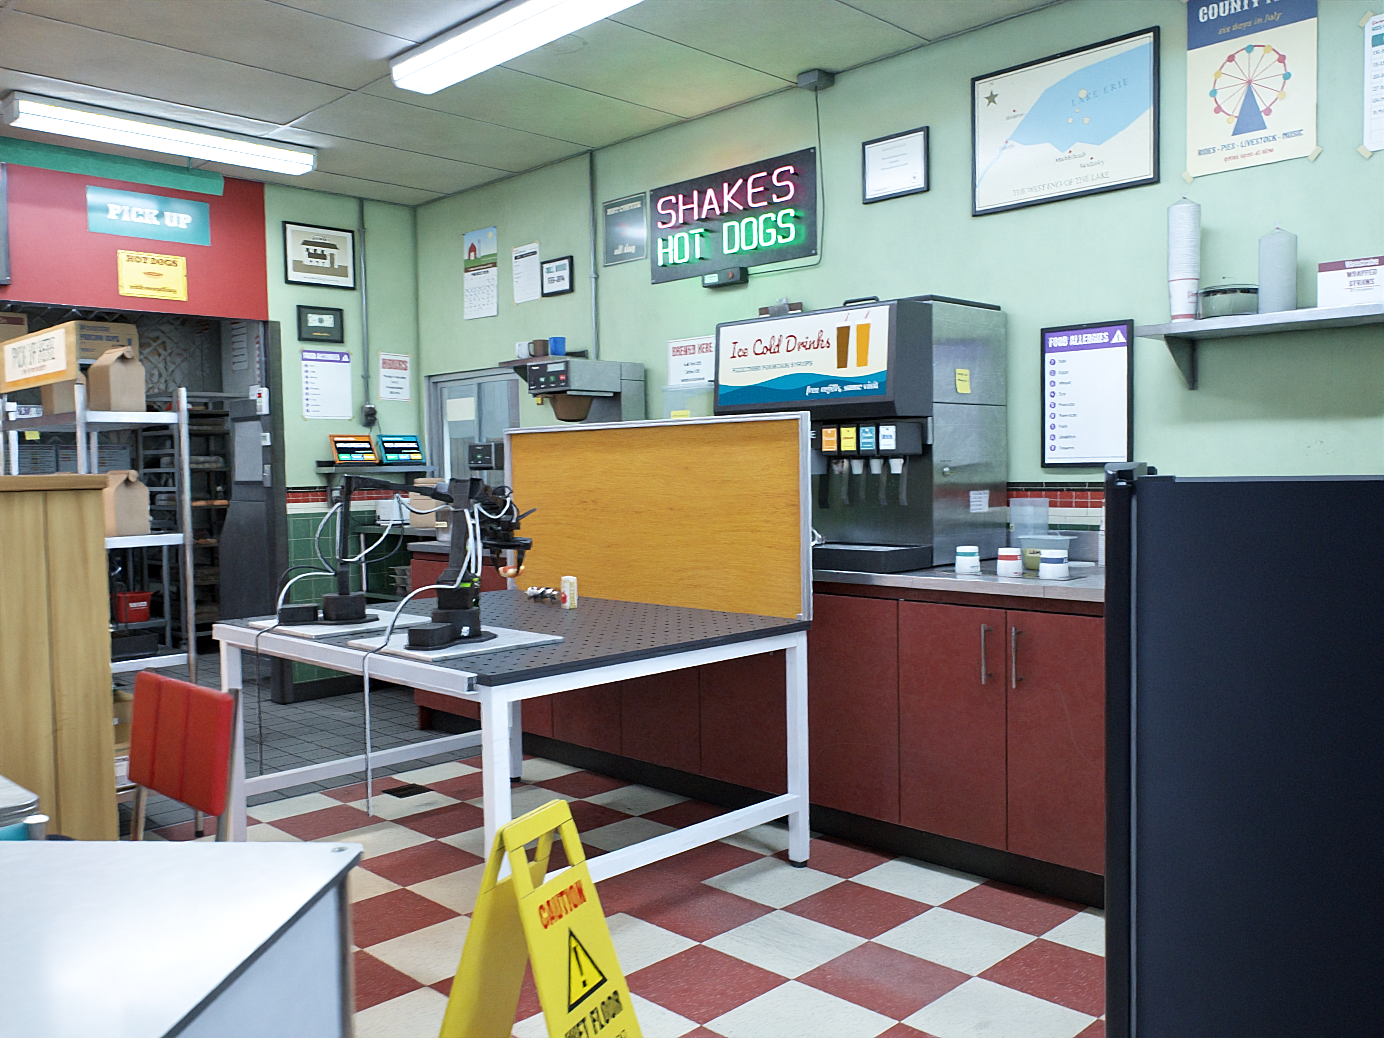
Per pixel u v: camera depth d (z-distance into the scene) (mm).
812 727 3697
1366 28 3144
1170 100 3530
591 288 5486
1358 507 1740
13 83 4364
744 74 4410
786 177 4604
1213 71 3431
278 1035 899
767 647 3336
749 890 3299
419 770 4680
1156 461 3612
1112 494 1895
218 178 5380
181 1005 743
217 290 5760
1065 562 3246
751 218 4699
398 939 2997
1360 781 1757
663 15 3816
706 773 4048
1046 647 3107
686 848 3116
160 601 7932
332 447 6095
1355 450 3215
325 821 4019
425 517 5945
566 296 5620
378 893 3326
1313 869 1792
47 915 899
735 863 3524
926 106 4140
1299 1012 1811
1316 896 1792
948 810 3350
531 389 5091
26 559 2272
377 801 4252
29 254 5163
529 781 4487
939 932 2982
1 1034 708
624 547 4034
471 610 3077
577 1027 2002
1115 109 3639
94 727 2367
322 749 5062
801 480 3436
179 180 5261
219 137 4993
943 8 3803
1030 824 3165
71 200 5280
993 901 3184
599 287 5444
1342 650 1759
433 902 3249
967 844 3402
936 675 3358
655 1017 2549
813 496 3977
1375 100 3137
